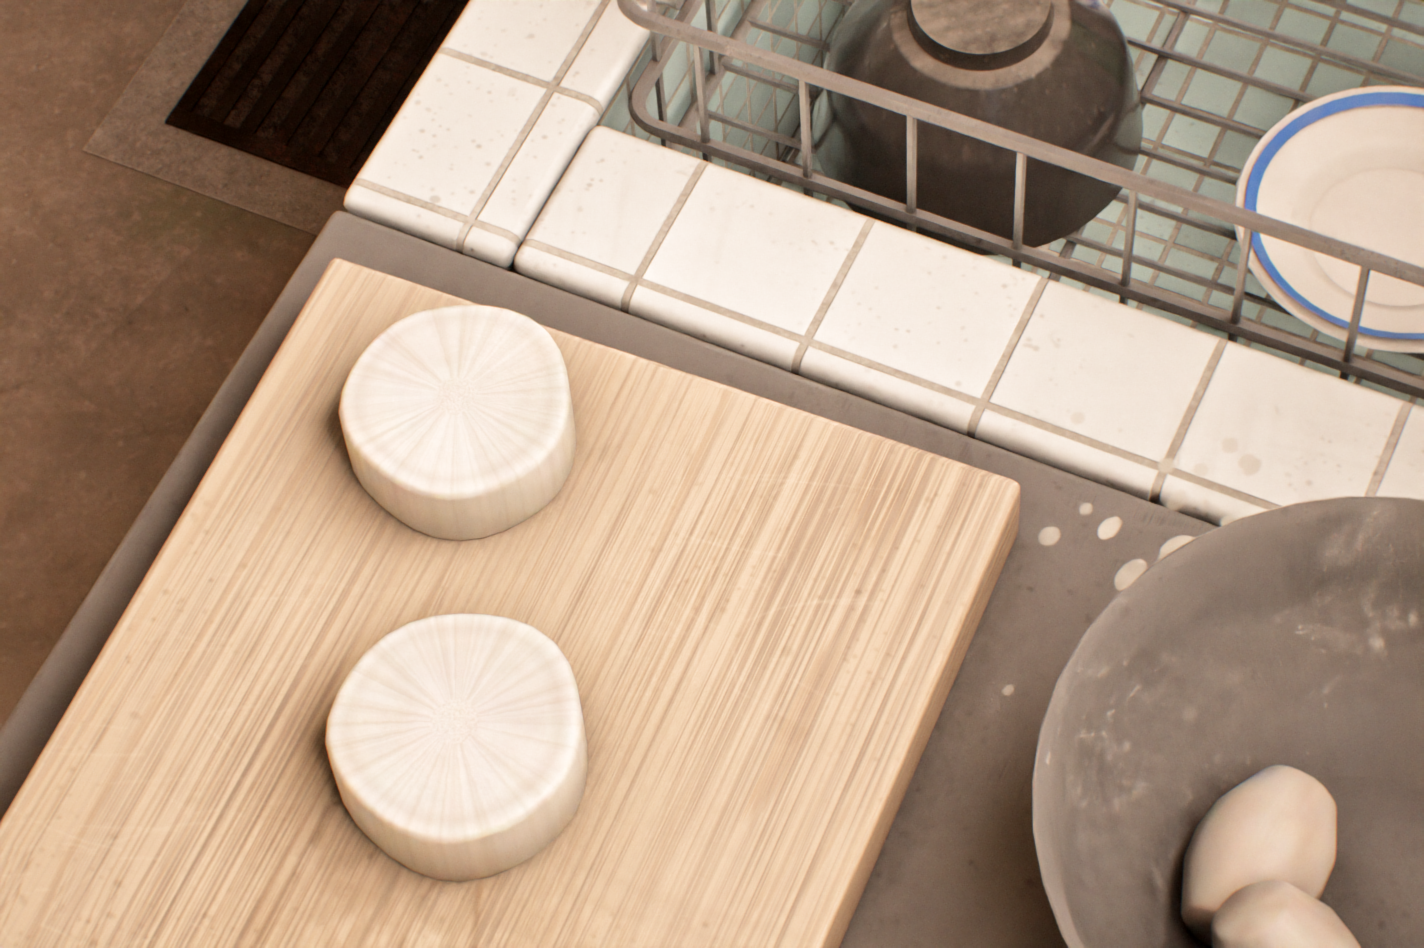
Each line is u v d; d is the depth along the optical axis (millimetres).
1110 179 974
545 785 867
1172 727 896
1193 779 899
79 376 1996
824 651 915
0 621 1903
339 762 874
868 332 1008
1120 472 975
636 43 1079
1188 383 991
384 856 888
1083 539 962
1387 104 1094
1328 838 874
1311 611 901
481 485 921
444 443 929
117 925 881
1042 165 1067
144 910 883
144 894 885
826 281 1019
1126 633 869
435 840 861
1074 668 853
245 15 2143
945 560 929
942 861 908
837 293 1016
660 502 945
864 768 894
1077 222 1091
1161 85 1296
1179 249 1252
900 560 930
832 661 913
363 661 891
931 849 910
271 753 907
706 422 959
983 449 982
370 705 883
